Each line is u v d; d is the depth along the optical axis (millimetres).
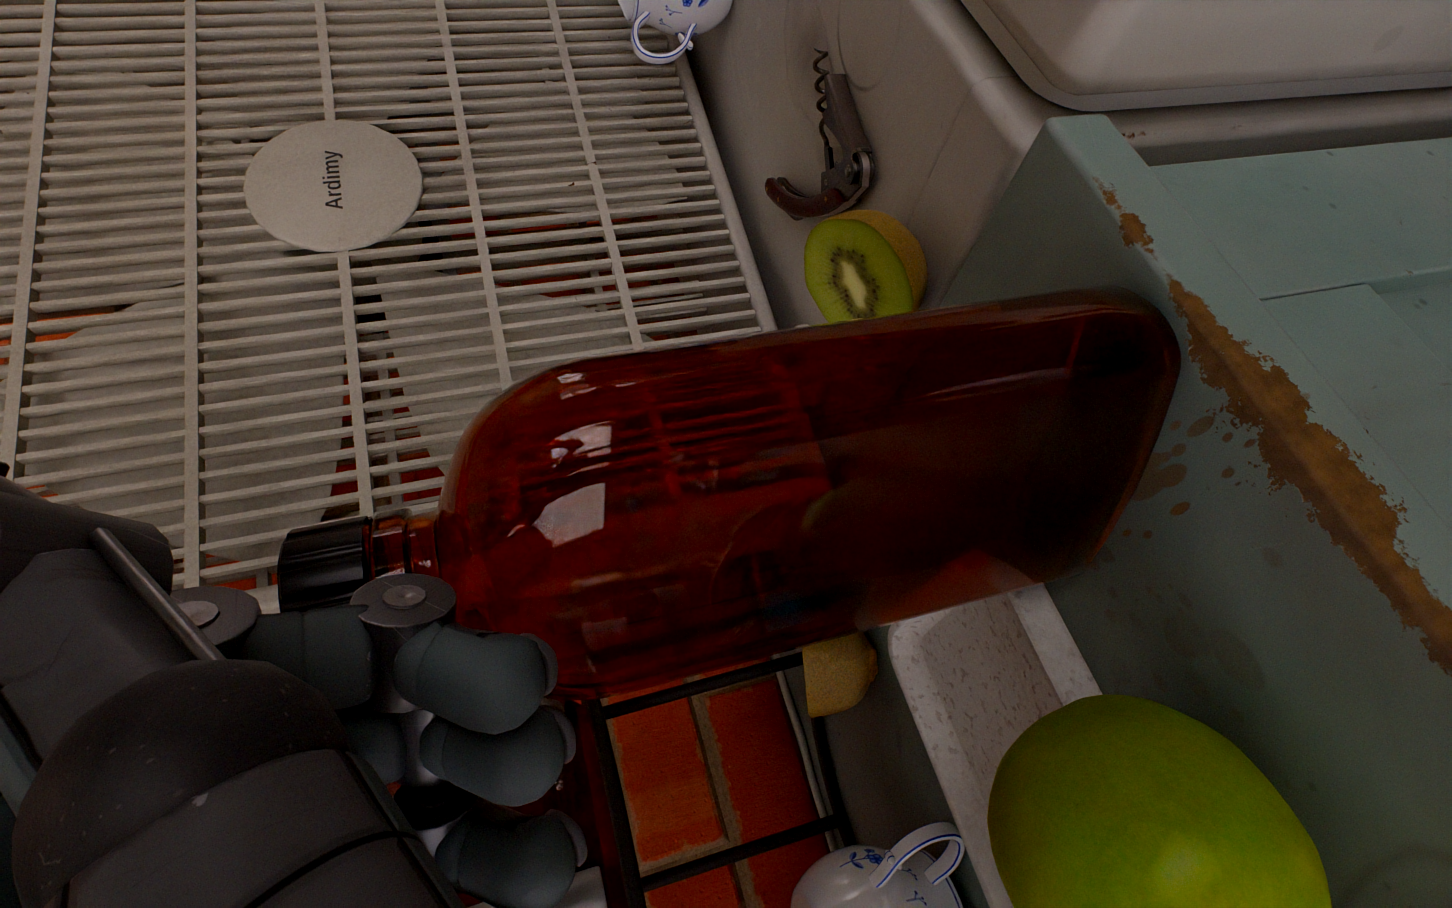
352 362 413
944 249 311
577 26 557
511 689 119
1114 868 156
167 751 65
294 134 464
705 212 540
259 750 68
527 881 128
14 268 403
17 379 379
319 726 74
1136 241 196
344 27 512
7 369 381
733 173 542
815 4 382
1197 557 193
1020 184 233
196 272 419
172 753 64
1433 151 260
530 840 131
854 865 338
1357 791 164
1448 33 270
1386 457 165
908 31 310
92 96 458
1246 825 156
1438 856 151
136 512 364
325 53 499
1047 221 224
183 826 60
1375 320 208
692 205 501
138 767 63
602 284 468
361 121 482
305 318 423
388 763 132
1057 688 232
